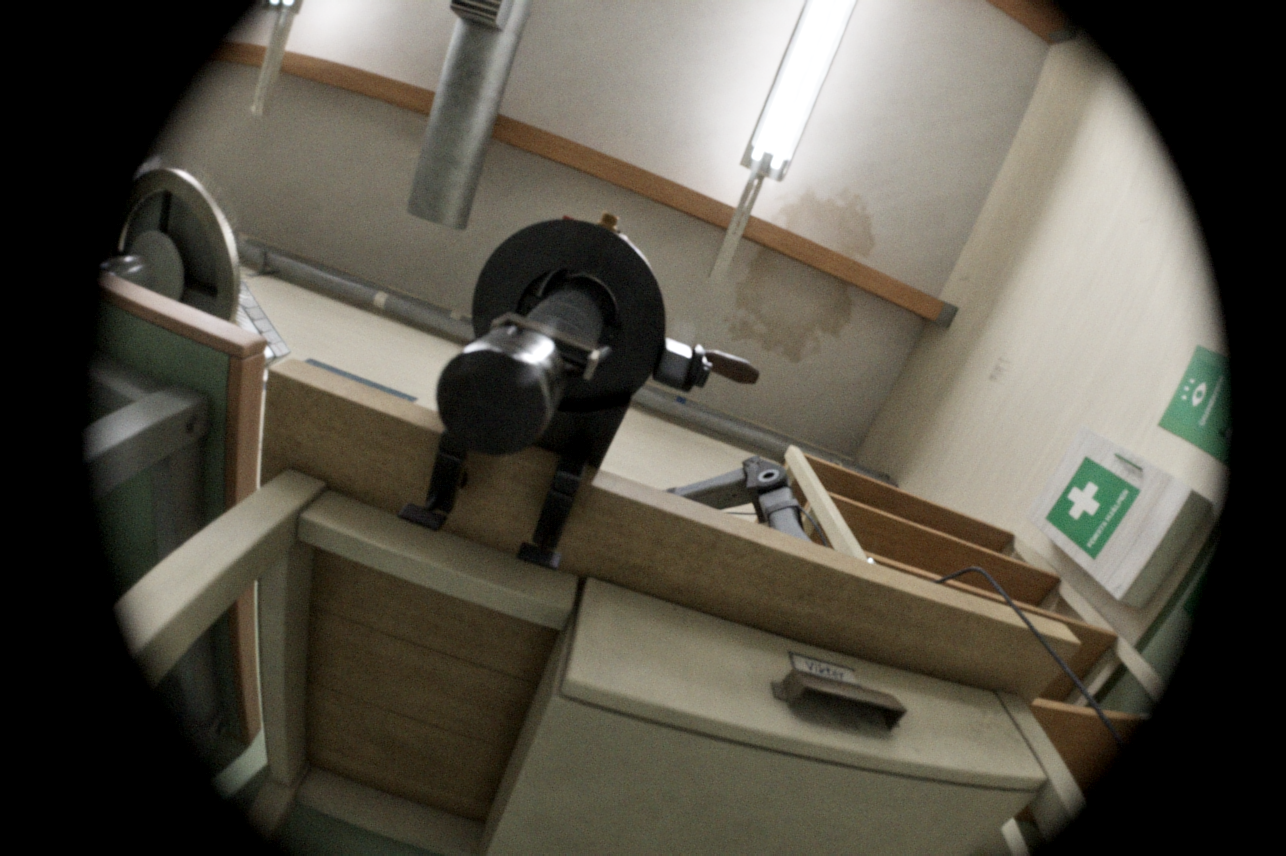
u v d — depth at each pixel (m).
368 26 2.329
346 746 0.553
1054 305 1.935
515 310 0.433
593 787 0.383
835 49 2.012
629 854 0.421
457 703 0.517
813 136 2.529
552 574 0.443
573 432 0.445
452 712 0.523
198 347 0.402
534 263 0.419
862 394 3.020
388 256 2.756
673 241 2.725
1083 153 1.949
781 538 0.464
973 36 2.317
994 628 0.477
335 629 0.484
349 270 2.782
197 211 0.599
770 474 0.901
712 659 0.411
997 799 0.400
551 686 0.373
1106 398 1.573
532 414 0.239
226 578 0.307
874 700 0.394
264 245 2.300
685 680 0.380
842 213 2.663
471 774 0.562
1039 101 2.337
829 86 2.440
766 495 0.858
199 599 0.280
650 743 0.362
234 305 0.650
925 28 2.319
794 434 3.115
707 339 2.912
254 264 2.302
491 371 0.231
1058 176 2.089
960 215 2.649
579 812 0.396
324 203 2.649
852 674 0.454
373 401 0.409
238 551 0.320
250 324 0.723
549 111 2.499
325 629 0.485
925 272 2.763
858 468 2.683
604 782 0.380
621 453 1.959
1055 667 0.500
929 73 2.398
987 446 2.083
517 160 2.584
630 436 2.146
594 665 0.361
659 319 0.435
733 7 2.317
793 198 2.641
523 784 0.384
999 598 1.154
